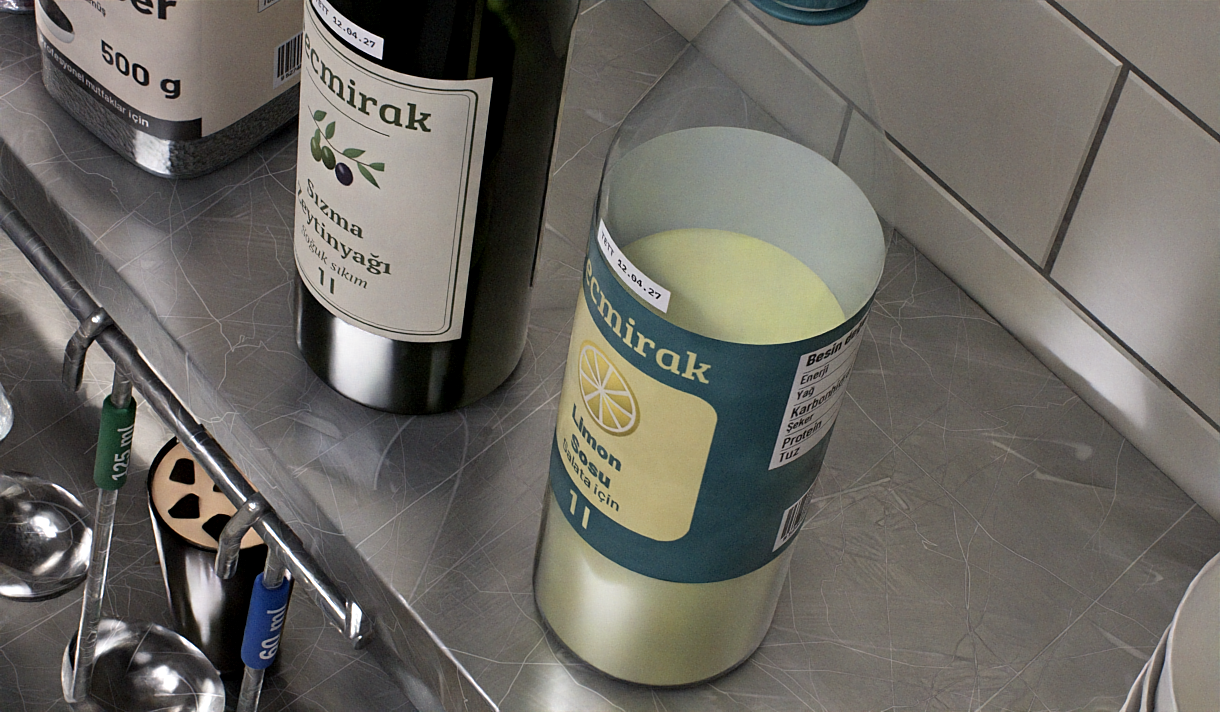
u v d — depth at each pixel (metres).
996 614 0.785
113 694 1.223
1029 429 0.838
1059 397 0.850
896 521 0.804
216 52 0.816
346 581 0.786
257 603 0.977
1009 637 0.780
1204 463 0.820
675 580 0.700
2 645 1.386
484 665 0.747
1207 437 0.813
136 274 0.830
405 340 0.771
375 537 0.772
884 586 0.786
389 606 0.766
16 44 0.894
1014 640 0.780
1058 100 0.800
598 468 0.680
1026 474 0.825
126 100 0.833
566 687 0.745
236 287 0.832
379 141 0.708
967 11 0.816
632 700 0.746
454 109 0.695
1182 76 0.752
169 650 1.234
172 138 0.838
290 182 0.867
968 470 0.823
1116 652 0.782
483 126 0.704
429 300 0.757
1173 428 0.825
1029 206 0.834
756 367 0.628
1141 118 0.774
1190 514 0.823
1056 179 0.818
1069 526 0.813
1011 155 0.830
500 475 0.795
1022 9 0.795
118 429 1.026
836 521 0.801
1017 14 0.798
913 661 0.769
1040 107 0.809
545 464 0.800
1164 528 0.818
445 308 0.761
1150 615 0.793
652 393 0.644
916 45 0.844
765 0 0.570
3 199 1.018
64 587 1.227
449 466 0.794
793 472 0.676
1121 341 0.829
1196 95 0.750
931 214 0.878
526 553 0.776
